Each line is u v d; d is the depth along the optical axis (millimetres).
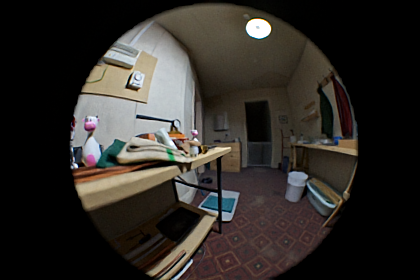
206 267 248
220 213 570
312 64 466
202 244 468
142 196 533
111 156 102
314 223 307
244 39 719
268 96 2168
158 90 675
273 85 1943
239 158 2213
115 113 357
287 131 2042
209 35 686
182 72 935
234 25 471
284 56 822
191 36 670
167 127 830
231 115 2730
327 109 526
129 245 162
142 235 294
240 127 2645
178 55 794
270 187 1307
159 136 322
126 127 454
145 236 282
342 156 342
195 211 661
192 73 1331
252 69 1473
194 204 1060
